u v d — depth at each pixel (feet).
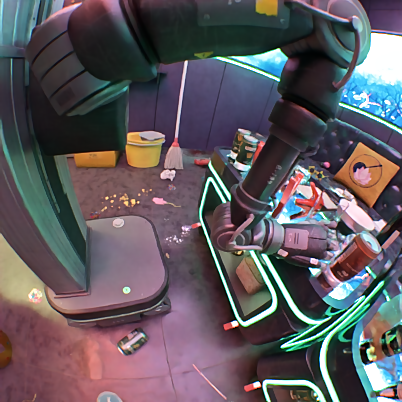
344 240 1.183
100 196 3.451
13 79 0.328
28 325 1.060
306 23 0.246
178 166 5.056
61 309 1.010
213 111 5.246
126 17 0.226
